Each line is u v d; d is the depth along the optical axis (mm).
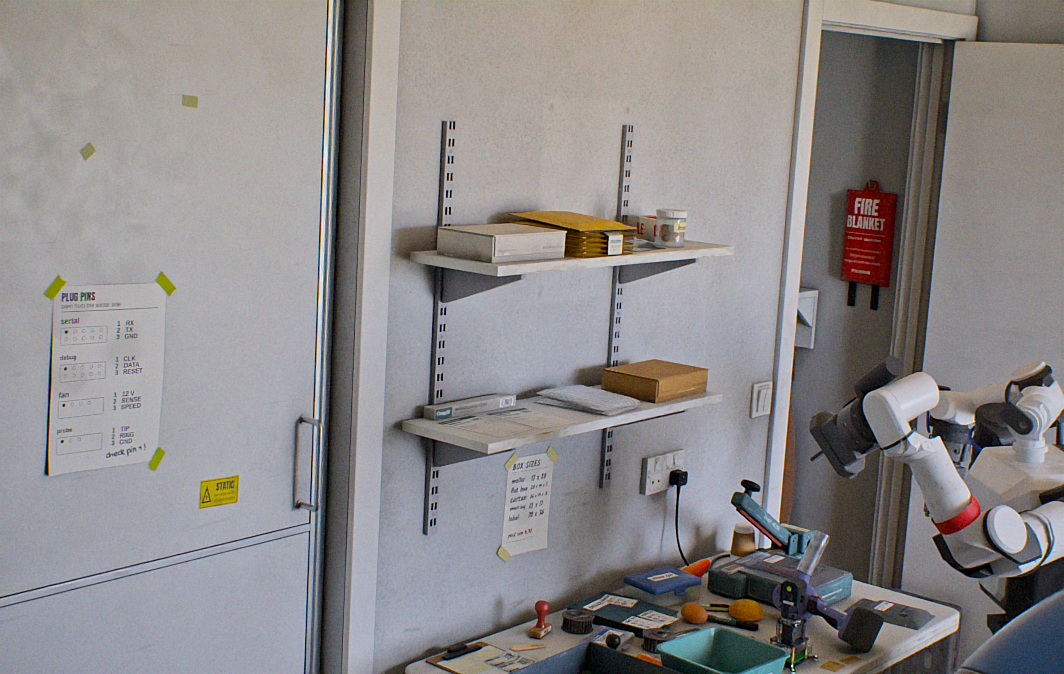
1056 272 4277
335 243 2783
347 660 2860
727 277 3691
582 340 3291
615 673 2925
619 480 3472
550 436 2876
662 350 3527
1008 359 4390
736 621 3268
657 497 3600
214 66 2524
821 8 3804
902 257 4631
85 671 2506
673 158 3448
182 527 2615
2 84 2241
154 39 2428
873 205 4728
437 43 2824
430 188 2867
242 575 2734
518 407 3060
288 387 2752
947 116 4492
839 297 4872
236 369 2654
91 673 2516
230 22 2536
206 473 2637
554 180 3140
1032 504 2728
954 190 4453
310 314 2766
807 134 3842
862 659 3126
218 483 2661
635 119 3319
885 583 4744
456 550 3076
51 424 2384
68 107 2329
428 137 2843
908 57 4649
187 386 2579
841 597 3461
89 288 2403
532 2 3008
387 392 2859
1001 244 4375
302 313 2751
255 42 2581
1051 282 4289
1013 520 2457
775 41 3699
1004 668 752
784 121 3784
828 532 4971
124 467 2505
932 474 2473
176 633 2639
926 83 4527
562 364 3250
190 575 2644
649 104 3349
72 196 2357
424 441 2957
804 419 4994
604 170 3262
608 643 2975
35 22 2266
